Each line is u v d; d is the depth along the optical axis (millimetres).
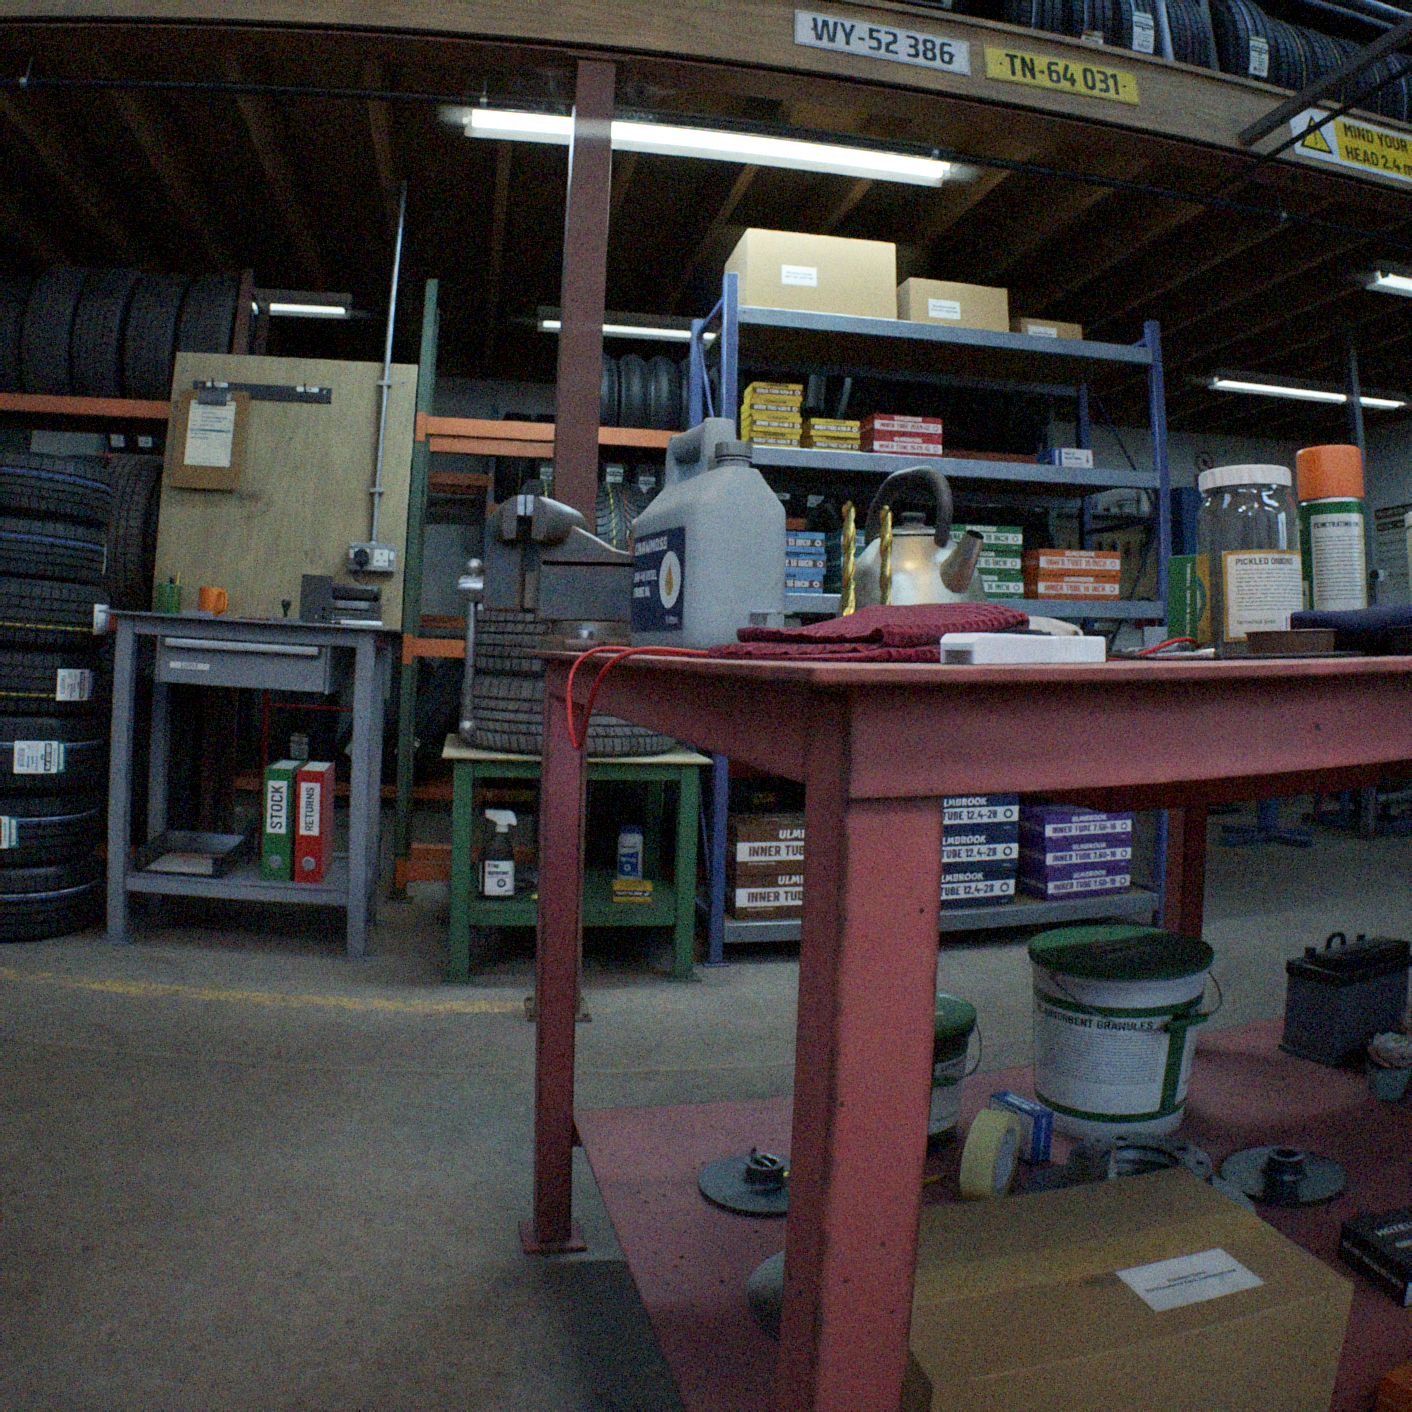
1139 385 6553
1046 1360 575
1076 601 3211
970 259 4554
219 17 2569
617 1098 1908
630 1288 1235
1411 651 678
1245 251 4415
